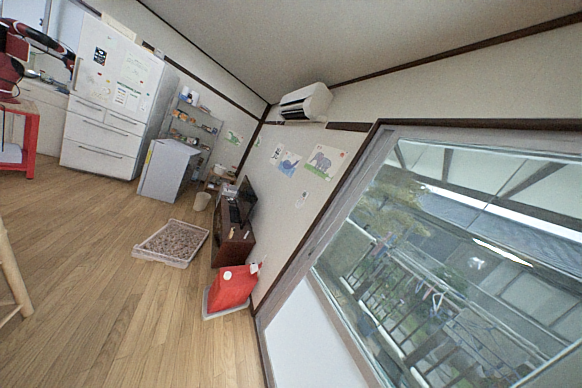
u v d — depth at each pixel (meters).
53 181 1.241
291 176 1.334
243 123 2.713
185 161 1.685
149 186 1.650
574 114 0.331
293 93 1.453
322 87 1.114
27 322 0.598
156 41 1.716
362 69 0.925
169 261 1.138
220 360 0.811
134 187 1.728
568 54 0.361
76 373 0.558
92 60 1.195
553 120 0.348
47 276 0.746
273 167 1.732
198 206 1.944
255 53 1.388
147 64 1.372
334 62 0.994
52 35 1.396
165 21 1.668
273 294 1.057
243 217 1.432
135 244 1.149
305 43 0.966
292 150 1.487
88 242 0.986
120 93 1.362
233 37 1.315
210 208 2.191
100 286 0.825
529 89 0.398
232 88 2.363
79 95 1.243
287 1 0.754
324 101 1.183
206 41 1.653
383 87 0.827
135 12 1.539
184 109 2.169
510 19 0.431
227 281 0.991
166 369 0.686
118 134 1.490
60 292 0.723
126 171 1.663
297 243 0.988
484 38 0.501
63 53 1.195
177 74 1.951
